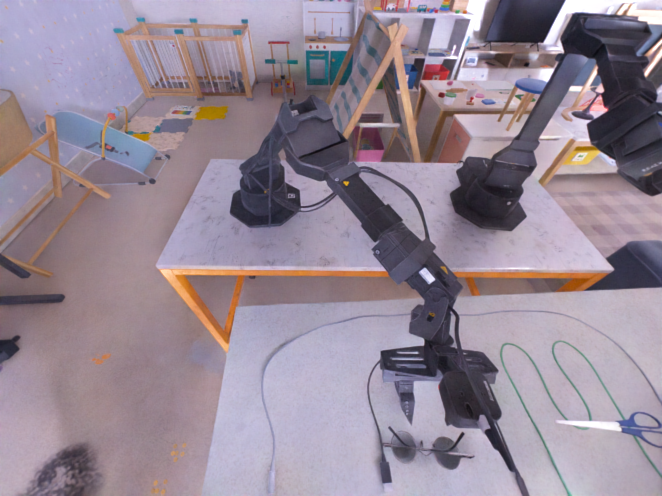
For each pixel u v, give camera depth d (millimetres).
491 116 1894
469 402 264
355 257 663
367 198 386
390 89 1855
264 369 483
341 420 438
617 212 1918
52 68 1920
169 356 1198
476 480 393
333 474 394
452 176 902
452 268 649
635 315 576
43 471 934
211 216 747
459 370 292
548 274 673
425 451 414
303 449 412
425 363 359
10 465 943
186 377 1143
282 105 393
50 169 1882
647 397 471
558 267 657
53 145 1589
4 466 941
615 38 419
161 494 903
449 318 348
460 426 264
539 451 417
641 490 390
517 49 3118
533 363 502
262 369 486
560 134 1738
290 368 489
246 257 655
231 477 389
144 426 1026
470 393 270
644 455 417
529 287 1484
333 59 3059
